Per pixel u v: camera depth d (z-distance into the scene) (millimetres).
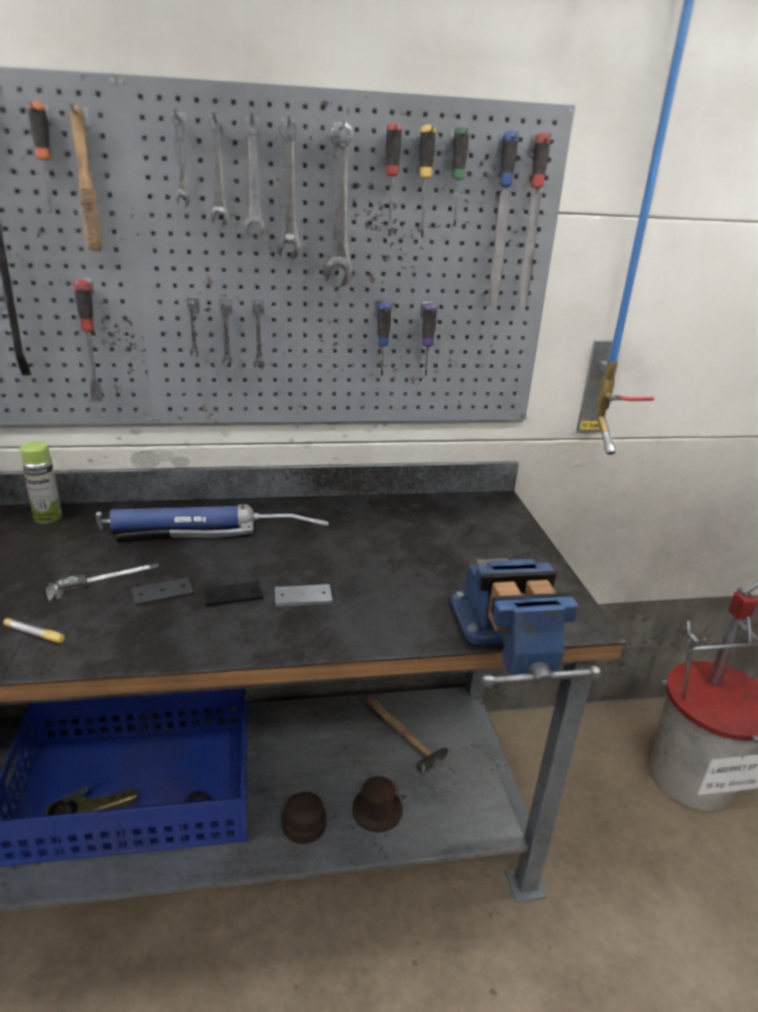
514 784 1998
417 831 1824
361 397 1815
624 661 2463
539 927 1792
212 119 1434
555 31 1501
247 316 1671
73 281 1572
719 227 1766
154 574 1548
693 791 2112
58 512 1730
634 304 1829
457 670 1446
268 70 1453
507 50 1504
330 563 1625
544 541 1768
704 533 2239
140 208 1524
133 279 1590
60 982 1617
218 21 1399
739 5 1533
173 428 1791
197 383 1729
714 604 2400
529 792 2170
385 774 1984
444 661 1367
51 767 1931
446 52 1488
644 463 2073
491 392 1867
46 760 1951
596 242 1735
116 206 1514
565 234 1713
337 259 1586
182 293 1622
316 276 1652
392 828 1827
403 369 1797
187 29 1397
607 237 1733
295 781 1947
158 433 1791
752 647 2535
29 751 1911
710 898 1885
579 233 1718
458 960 1708
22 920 1739
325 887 1860
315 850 1760
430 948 1731
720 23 1544
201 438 1816
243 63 1440
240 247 1594
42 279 1560
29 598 1446
